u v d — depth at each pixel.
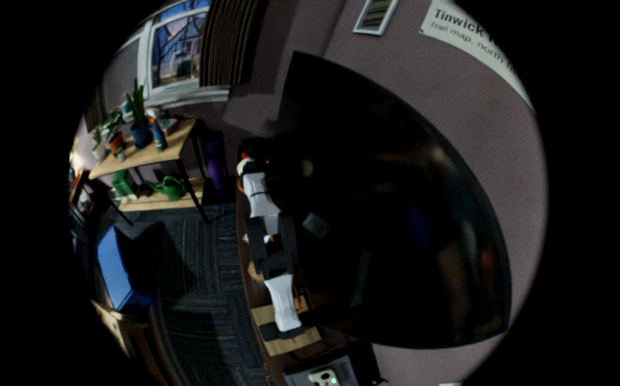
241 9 0.254
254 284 0.497
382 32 0.274
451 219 0.099
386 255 0.179
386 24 0.239
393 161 0.165
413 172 0.140
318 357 0.366
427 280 0.116
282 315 0.295
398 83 0.320
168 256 0.791
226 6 0.203
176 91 0.573
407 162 0.146
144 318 0.356
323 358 0.365
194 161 1.016
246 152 0.821
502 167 0.109
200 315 0.653
